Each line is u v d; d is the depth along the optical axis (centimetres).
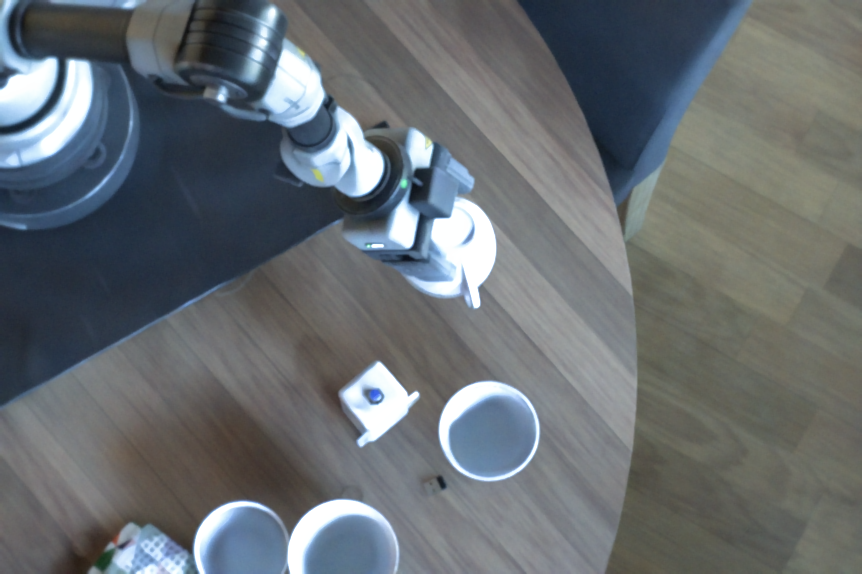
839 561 263.0
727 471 265.3
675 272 270.4
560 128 195.4
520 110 195.7
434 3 197.8
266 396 190.4
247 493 188.6
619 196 226.7
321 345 191.3
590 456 189.2
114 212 189.9
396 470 189.0
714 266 270.6
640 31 202.4
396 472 189.0
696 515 264.2
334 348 191.3
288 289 192.4
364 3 197.9
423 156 174.9
